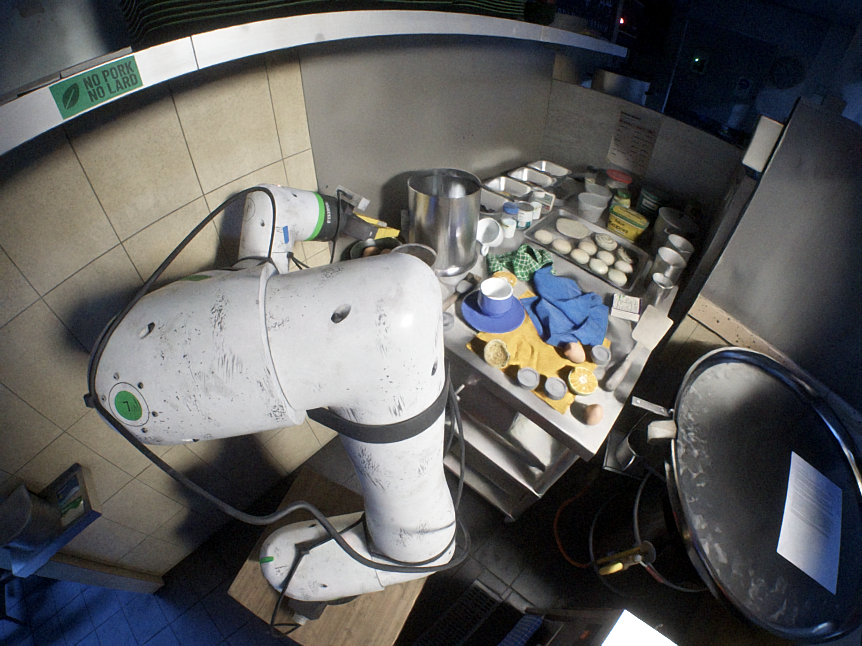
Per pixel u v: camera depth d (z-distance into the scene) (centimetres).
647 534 79.5
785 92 185.3
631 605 103.7
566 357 79.0
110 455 69.0
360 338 21.8
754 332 78.4
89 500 56.5
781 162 51.4
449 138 105.8
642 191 117.2
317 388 22.5
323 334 21.4
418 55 76.5
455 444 133.4
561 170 143.3
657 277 87.5
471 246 96.2
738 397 69.3
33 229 36.2
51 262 41.3
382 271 23.1
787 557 42.4
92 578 71.9
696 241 122.3
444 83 89.2
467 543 34.0
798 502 49.3
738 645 63.6
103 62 18.5
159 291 23.0
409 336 22.8
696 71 324.1
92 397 17.3
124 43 33.2
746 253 70.3
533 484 98.8
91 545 71.9
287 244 60.0
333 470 147.1
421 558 41.4
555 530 127.5
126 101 38.3
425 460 30.9
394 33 39.2
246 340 19.6
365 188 94.1
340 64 64.3
